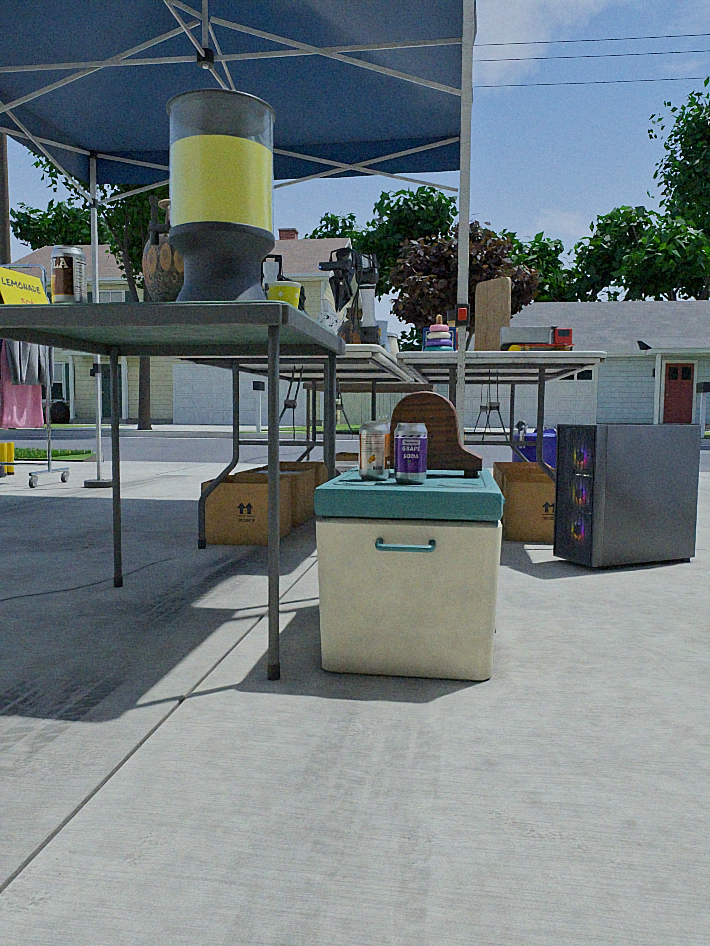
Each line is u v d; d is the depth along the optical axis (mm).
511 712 1235
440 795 964
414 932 708
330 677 1391
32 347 4860
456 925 718
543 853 838
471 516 1337
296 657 1503
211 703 1262
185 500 4152
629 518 2389
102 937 698
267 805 936
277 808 929
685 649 1575
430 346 2937
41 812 914
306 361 2572
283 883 781
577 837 870
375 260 3090
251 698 1286
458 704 1267
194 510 3733
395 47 3202
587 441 2351
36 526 3174
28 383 4867
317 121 4285
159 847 843
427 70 3662
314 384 4052
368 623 1388
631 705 1268
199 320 1313
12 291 1457
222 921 721
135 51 3371
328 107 4174
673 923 723
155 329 1655
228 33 3741
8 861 814
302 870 803
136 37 3773
